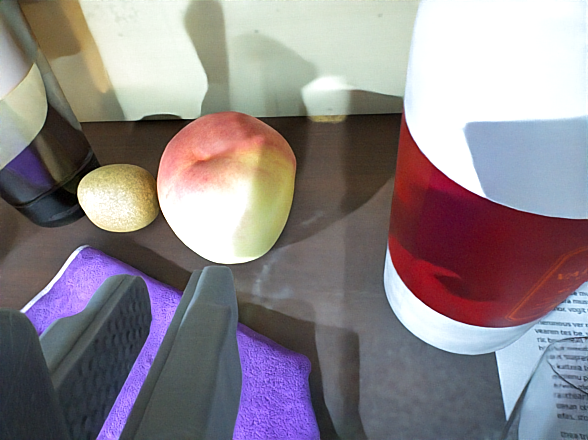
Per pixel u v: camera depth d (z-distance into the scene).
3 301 0.295
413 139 0.140
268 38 0.283
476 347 0.213
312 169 0.308
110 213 0.276
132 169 0.278
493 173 0.116
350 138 0.317
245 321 0.258
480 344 0.209
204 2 0.268
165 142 0.347
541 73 0.092
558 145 0.099
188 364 0.087
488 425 0.210
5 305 0.293
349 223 0.281
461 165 0.122
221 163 0.232
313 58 0.291
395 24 0.263
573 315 0.229
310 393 0.232
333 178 0.301
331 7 0.260
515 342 0.227
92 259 0.285
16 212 0.335
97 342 0.104
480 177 0.120
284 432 0.206
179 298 0.263
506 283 0.153
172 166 0.239
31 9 0.289
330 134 0.322
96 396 0.102
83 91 0.344
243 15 0.272
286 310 0.258
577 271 0.143
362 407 0.224
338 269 0.266
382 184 0.292
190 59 0.305
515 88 0.097
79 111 0.364
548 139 0.099
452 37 0.106
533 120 0.098
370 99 0.312
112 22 0.289
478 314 0.180
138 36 0.295
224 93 0.326
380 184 0.292
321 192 0.297
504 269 0.146
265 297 0.264
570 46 0.087
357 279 0.260
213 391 0.080
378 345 0.238
